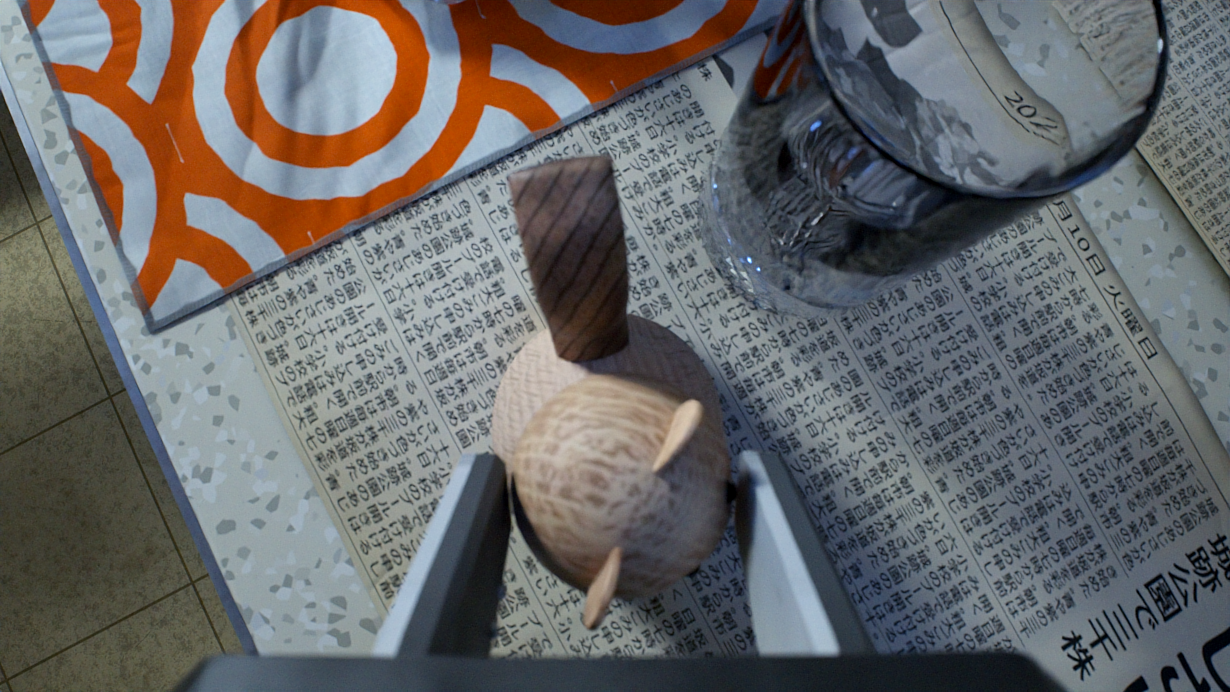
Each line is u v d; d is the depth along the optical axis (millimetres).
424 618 86
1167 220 239
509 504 133
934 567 221
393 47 237
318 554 217
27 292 919
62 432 898
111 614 872
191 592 878
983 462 226
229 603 215
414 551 218
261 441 221
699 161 236
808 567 96
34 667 861
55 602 871
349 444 220
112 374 909
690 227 232
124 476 893
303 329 225
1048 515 224
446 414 223
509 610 216
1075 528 224
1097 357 231
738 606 218
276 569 216
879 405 227
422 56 237
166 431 220
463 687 64
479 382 224
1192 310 235
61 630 867
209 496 218
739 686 64
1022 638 219
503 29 239
